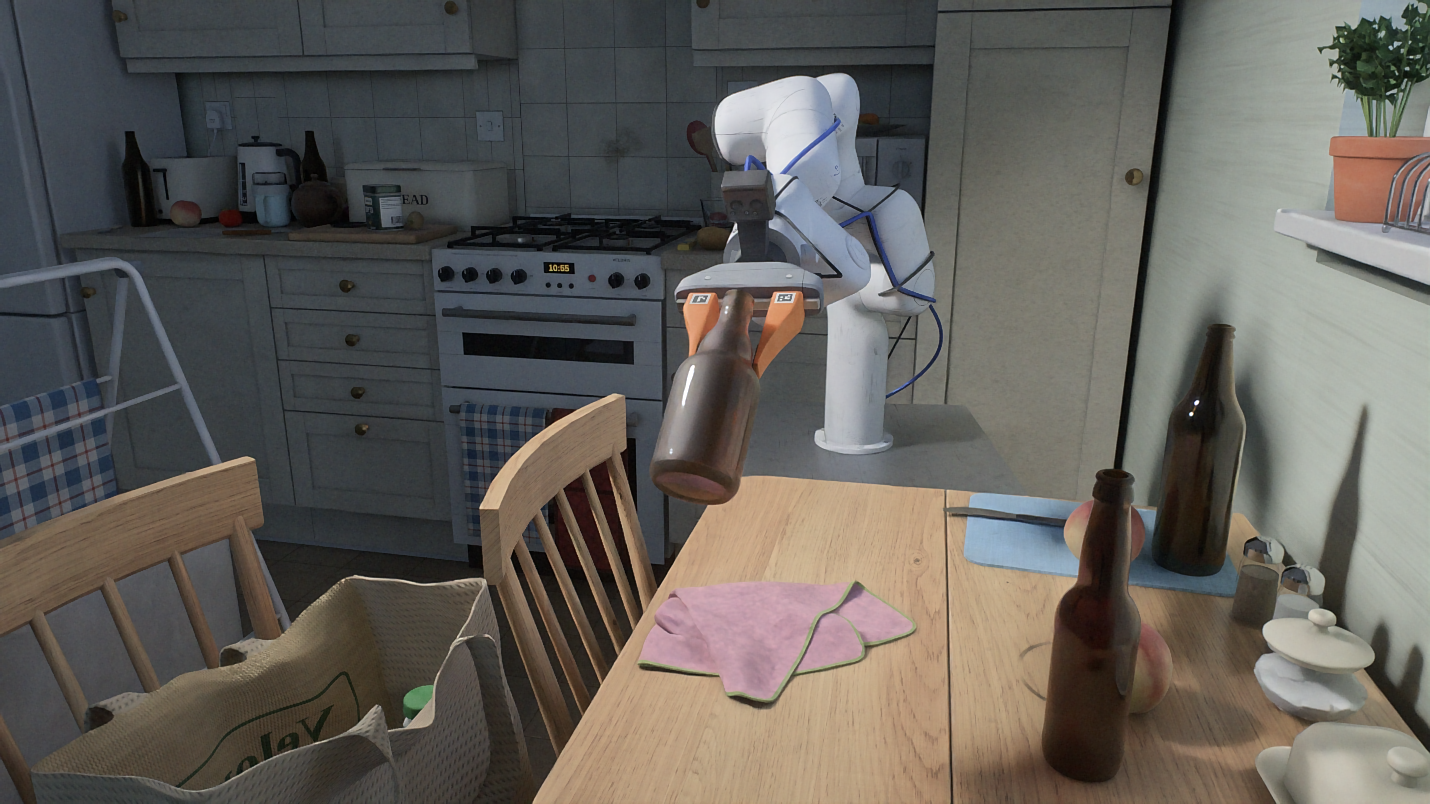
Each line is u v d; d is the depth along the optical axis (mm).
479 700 944
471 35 2552
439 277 2393
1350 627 1007
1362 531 994
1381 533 954
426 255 2397
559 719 999
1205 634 926
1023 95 1997
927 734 776
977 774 728
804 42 2355
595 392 2407
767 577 1042
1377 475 970
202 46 2717
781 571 1055
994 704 815
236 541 1040
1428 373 885
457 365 2473
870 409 1500
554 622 1050
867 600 987
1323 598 1077
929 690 835
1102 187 2011
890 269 1353
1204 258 1627
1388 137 992
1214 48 1648
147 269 2641
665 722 793
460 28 2537
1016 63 1984
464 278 2367
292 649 925
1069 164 2014
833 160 1088
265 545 2847
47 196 2653
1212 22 1671
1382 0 1073
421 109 2942
